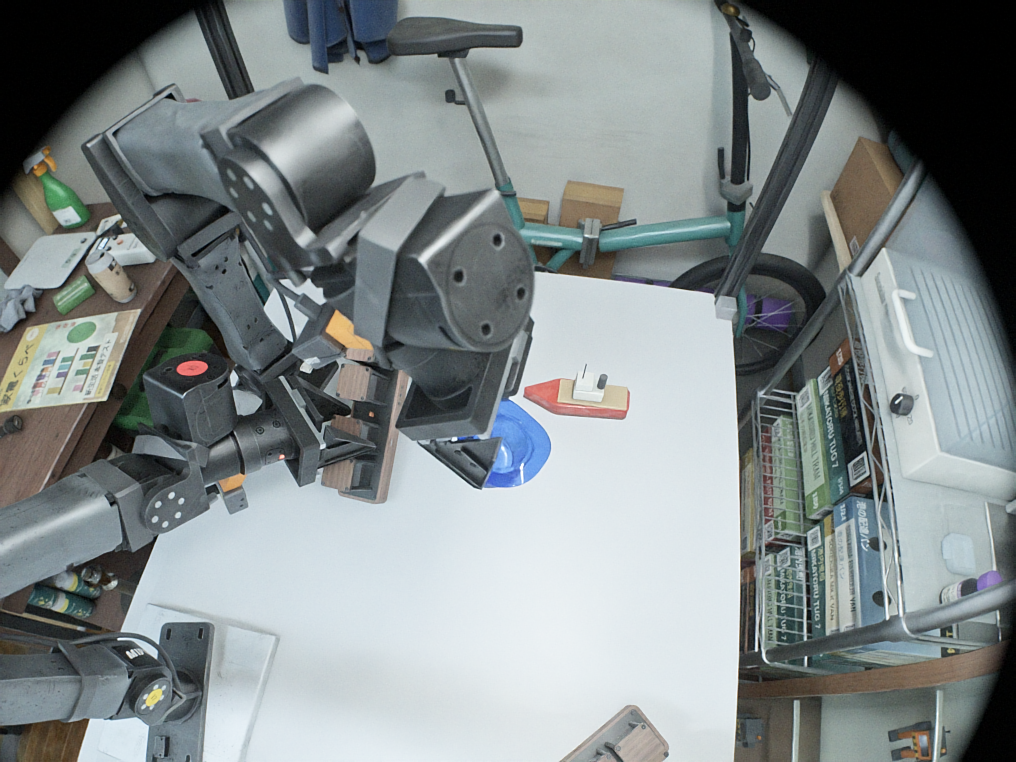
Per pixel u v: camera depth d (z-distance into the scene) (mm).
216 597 650
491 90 1214
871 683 542
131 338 863
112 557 1275
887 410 756
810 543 873
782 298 1621
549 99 1207
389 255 199
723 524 648
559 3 978
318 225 235
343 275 258
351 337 322
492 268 218
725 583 616
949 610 424
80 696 391
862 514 734
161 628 608
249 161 199
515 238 221
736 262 713
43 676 359
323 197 220
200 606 646
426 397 366
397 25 838
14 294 891
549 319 808
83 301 902
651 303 810
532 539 656
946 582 677
